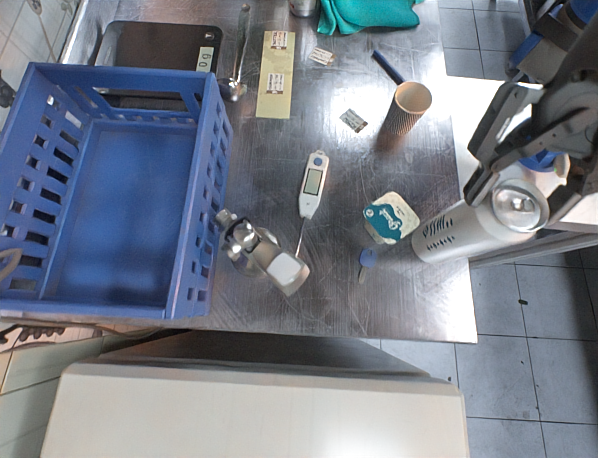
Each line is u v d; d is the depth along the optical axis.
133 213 0.404
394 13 0.515
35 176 0.341
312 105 0.474
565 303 1.227
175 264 0.267
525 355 1.166
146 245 0.391
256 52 0.504
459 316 0.383
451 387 0.367
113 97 0.472
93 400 0.349
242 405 0.350
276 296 0.387
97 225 0.398
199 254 0.317
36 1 0.402
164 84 0.343
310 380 0.366
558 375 1.147
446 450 0.340
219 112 0.371
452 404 0.354
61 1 0.443
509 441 1.080
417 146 0.456
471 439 1.079
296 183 0.434
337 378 0.370
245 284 0.391
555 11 0.413
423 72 0.497
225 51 0.503
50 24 0.426
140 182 0.417
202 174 0.311
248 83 0.485
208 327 0.375
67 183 0.392
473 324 0.381
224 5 0.534
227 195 0.427
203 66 0.470
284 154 0.448
